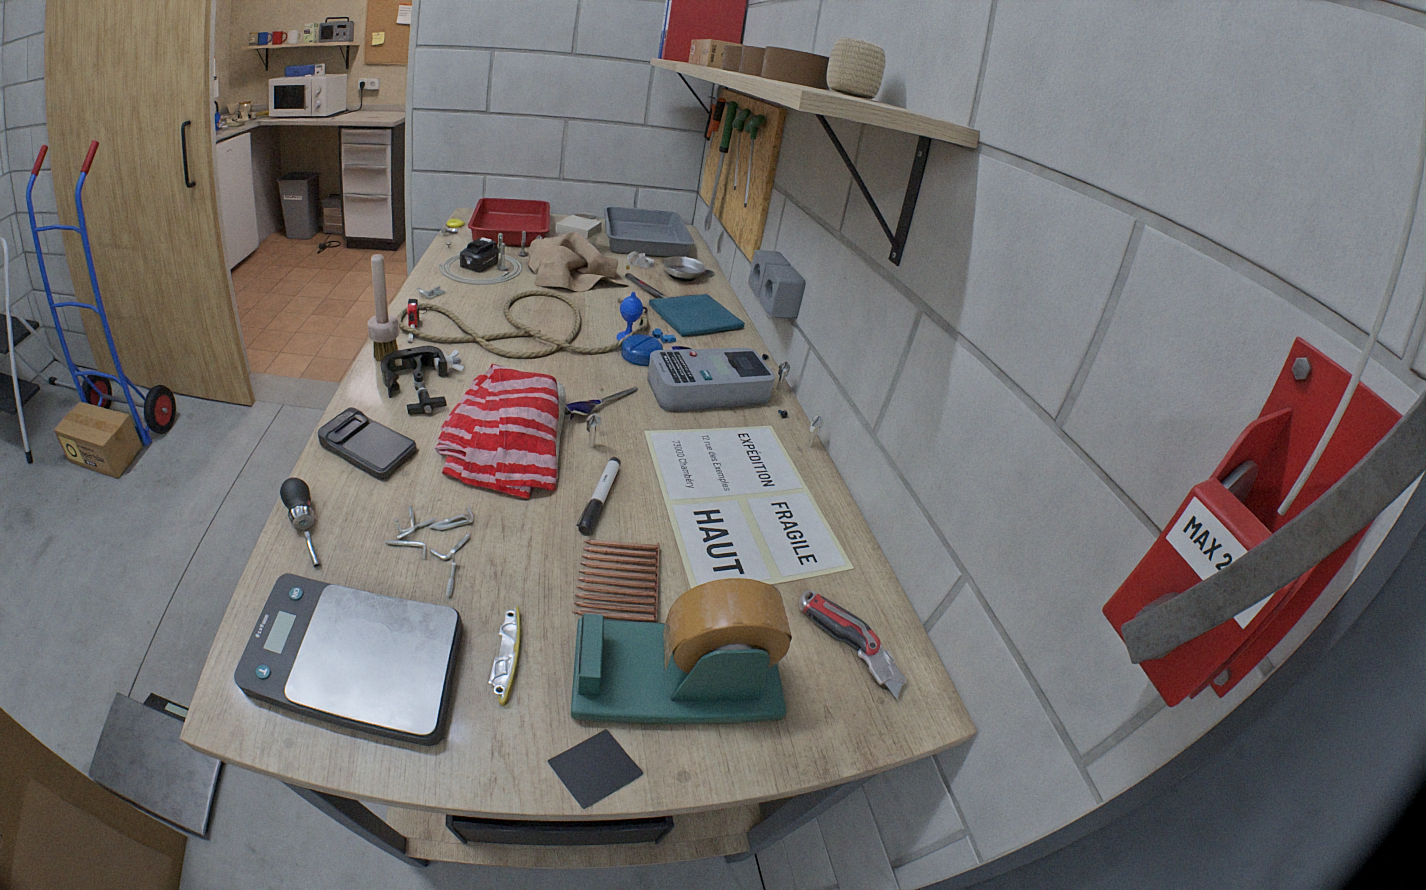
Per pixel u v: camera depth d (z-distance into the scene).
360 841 0.640
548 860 0.609
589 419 0.757
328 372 2.197
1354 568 0.103
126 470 1.324
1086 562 0.335
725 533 0.648
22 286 1.403
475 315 1.074
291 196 3.337
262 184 3.279
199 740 0.253
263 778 0.682
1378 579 0.080
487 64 1.569
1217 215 0.255
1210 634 0.127
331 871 0.542
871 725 0.408
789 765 0.370
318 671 0.356
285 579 0.437
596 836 0.612
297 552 0.494
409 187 1.682
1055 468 0.395
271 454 1.667
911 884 0.360
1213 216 0.259
